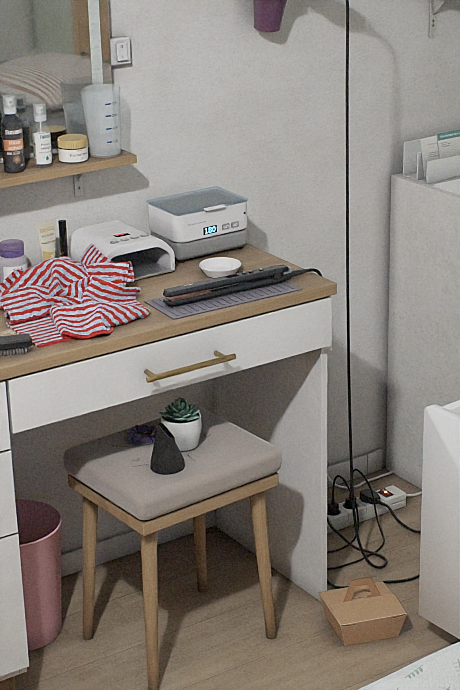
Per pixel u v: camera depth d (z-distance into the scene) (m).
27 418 2.834
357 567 3.577
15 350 2.830
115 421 3.529
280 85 3.502
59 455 3.471
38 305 2.976
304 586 3.484
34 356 2.816
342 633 3.247
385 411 4.002
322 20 3.512
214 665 3.216
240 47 3.410
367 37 3.599
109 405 2.929
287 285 3.130
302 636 3.311
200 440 3.175
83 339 2.890
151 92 3.318
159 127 3.356
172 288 3.029
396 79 3.686
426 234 3.686
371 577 3.534
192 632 3.336
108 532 3.615
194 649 3.274
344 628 3.241
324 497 3.344
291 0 3.448
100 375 2.896
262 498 3.179
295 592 3.480
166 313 3.000
